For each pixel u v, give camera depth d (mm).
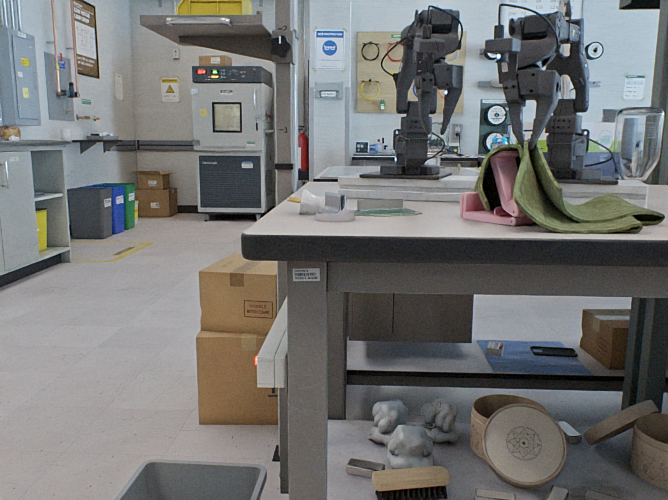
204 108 6562
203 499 1438
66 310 3300
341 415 1594
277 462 1762
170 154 7505
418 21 883
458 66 883
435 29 904
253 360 1952
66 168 5749
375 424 1461
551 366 1975
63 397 2194
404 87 1048
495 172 799
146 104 7410
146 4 7200
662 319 1613
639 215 841
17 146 3840
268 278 1928
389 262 707
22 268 4041
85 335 2884
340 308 1542
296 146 1631
